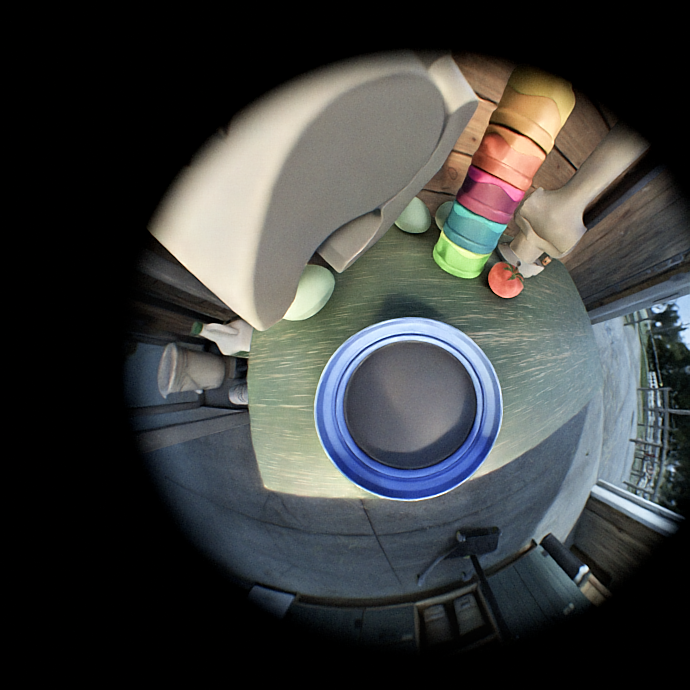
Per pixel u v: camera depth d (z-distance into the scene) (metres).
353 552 0.325
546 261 0.227
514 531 0.521
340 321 0.129
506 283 0.140
